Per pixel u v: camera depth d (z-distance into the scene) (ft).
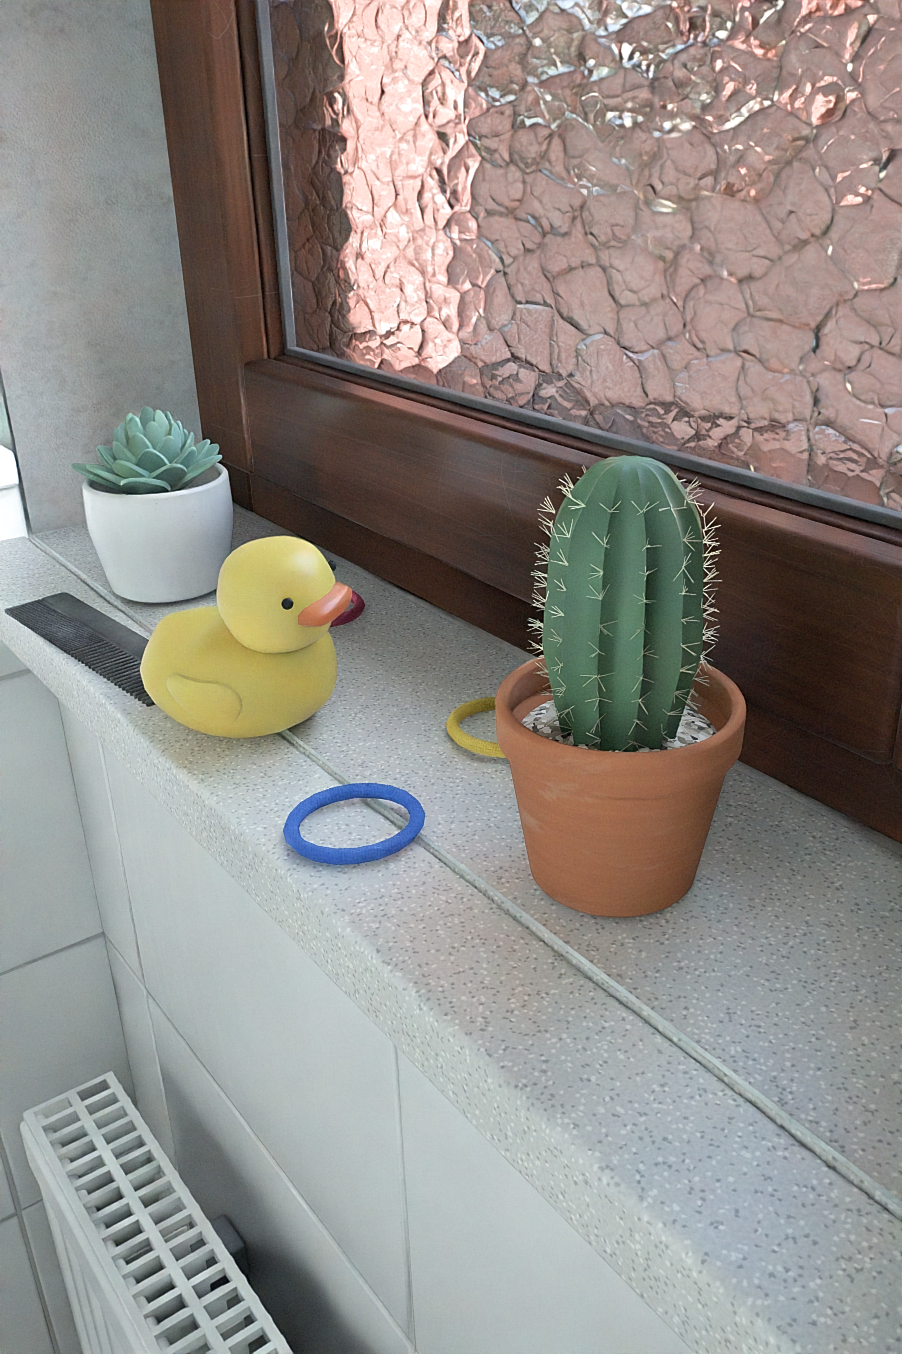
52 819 2.437
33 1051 2.611
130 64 2.027
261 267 1.949
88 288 2.116
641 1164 0.863
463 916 1.133
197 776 1.382
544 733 1.110
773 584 1.165
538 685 1.177
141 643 1.709
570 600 1.009
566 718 1.076
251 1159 2.138
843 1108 0.907
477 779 1.364
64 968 2.583
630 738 1.054
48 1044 2.628
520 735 1.039
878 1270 0.781
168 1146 2.680
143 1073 2.678
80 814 2.462
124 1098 2.358
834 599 1.109
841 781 1.251
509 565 1.516
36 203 2.015
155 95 2.069
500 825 1.275
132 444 1.783
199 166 1.898
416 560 1.823
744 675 1.232
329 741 1.453
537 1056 0.963
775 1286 0.772
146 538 1.781
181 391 2.289
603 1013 1.008
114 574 1.843
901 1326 0.745
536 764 1.034
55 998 2.597
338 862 1.204
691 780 1.017
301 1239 2.023
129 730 1.509
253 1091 2.008
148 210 2.131
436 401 1.673
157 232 2.155
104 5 1.971
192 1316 1.937
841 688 1.132
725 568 1.211
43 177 2.007
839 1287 0.770
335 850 1.206
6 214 1.993
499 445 1.467
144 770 1.505
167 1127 2.633
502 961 1.072
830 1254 0.792
